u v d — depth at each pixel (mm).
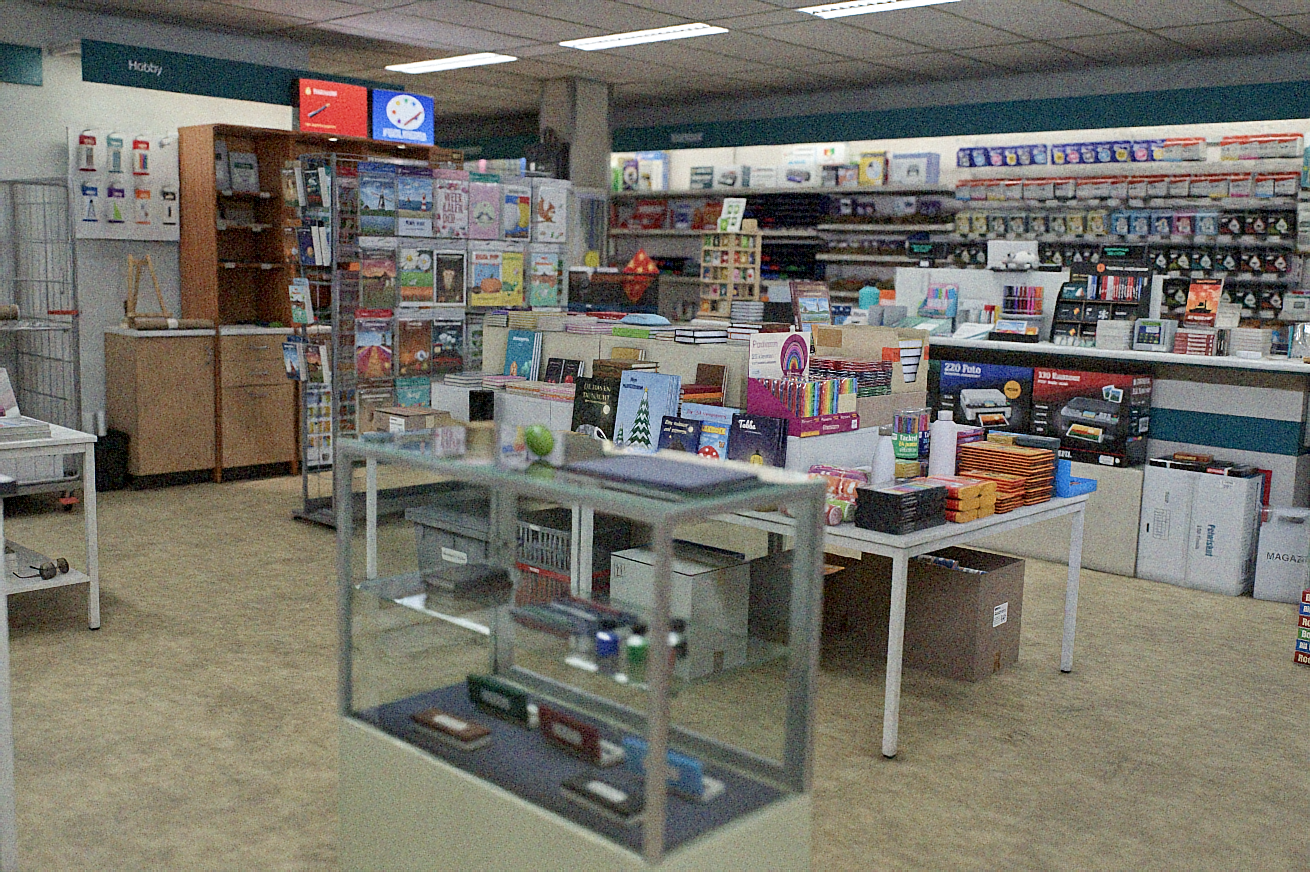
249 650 4313
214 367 7267
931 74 8353
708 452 4237
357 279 6458
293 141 7433
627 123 10624
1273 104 6686
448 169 6406
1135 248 5988
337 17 6972
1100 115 7333
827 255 8894
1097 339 5756
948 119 8011
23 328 6168
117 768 3308
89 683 3941
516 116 11566
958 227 8260
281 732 3589
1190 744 3713
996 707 3977
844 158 8850
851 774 3417
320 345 6020
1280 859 2993
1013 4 6090
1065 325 6078
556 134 9093
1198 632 4888
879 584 4417
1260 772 3518
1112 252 6060
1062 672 4346
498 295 6615
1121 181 7467
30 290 6933
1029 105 7629
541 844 2168
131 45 6741
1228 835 3114
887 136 8329
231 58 7617
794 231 9067
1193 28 6541
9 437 4230
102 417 7109
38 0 6748
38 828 2956
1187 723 3887
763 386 4126
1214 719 3930
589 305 8850
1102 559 5833
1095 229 7609
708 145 9396
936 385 6377
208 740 3515
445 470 2270
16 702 3759
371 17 6941
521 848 2207
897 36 7024
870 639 4461
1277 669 4454
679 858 2025
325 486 7359
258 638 4449
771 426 4059
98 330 7230
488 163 11300
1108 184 7540
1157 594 5453
